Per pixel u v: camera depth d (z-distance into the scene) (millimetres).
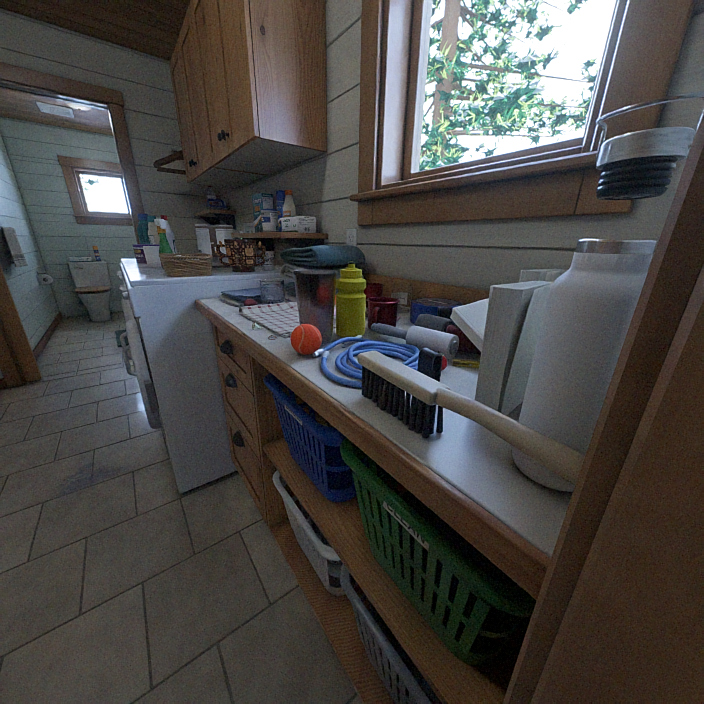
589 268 243
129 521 1279
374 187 1149
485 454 347
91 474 1531
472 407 308
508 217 780
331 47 1207
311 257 1159
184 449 1344
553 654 147
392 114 1080
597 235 658
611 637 123
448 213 914
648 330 105
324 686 817
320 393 479
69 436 1814
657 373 105
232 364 1098
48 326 3660
